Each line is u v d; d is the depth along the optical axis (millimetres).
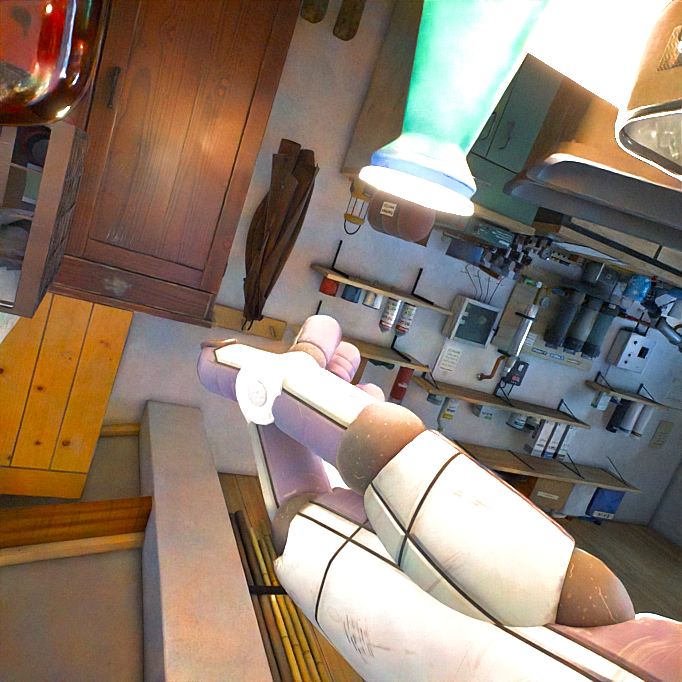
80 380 1727
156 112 1577
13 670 1293
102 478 2051
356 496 119
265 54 1626
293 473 133
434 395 2863
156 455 1991
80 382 1729
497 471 3153
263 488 134
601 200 1119
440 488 103
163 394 2457
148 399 2439
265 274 2279
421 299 2657
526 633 90
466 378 3081
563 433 3329
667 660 83
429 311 2843
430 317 2857
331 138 2366
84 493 1948
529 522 100
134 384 2395
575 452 3617
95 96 1506
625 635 87
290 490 129
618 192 1112
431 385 2845
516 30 269
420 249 2703
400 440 112
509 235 2287
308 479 132
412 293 2745
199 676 1178
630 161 864
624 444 3771
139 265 1682
